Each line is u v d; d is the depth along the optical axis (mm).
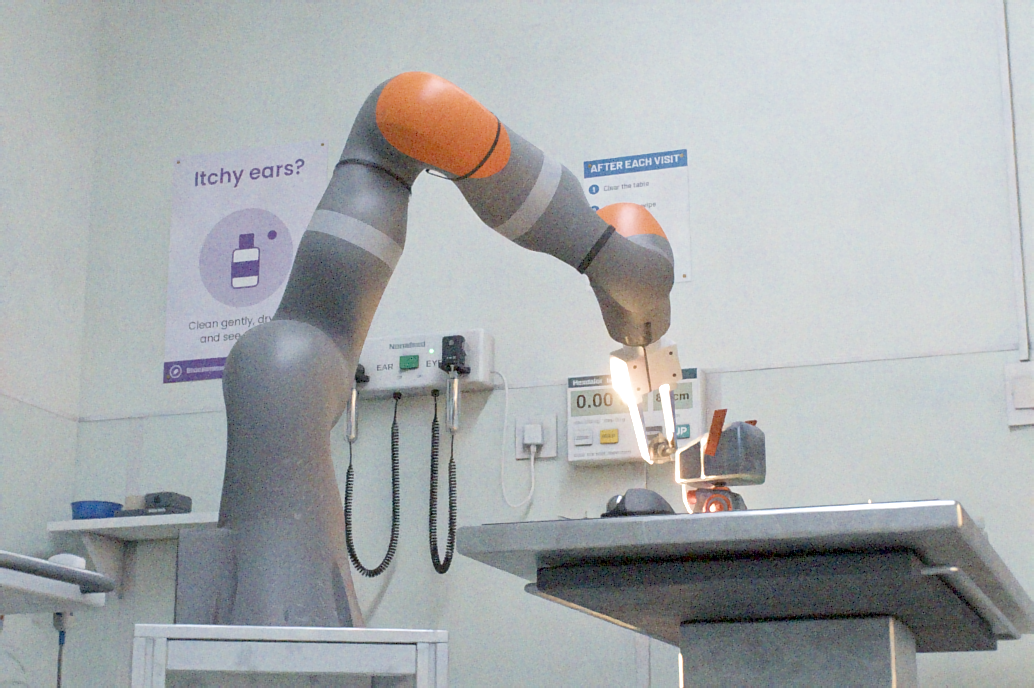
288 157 4072
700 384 3608
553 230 2794
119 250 4156
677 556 2362
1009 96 3587
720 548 2298
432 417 3822
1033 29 3619
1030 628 3165
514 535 2325
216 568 2536
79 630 3962
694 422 3588
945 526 2163
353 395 3752
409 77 2693
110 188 4202
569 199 2794
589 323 3764
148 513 3810
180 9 4257
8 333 3870
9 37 3963
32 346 3948
